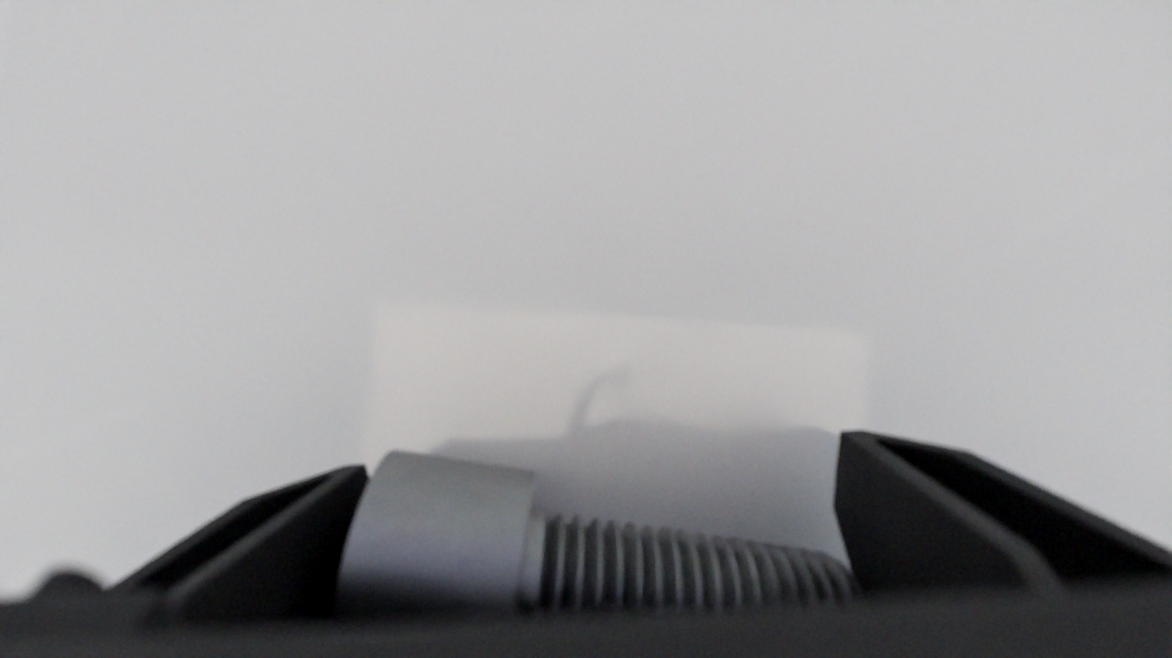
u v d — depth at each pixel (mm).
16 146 116
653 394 103
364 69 113
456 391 105
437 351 106
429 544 74
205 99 115
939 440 99
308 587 76
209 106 114
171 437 107
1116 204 102
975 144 105
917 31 108
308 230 110
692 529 100
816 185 106
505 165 109
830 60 108
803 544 99
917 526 66
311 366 107
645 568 82
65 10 119
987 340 101
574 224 107
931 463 78
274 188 112
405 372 106
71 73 117
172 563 74
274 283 109
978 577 55
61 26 118
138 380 109
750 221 106
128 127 115
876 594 80
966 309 102
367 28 114
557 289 106
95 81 117
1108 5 106
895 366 101
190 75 115
